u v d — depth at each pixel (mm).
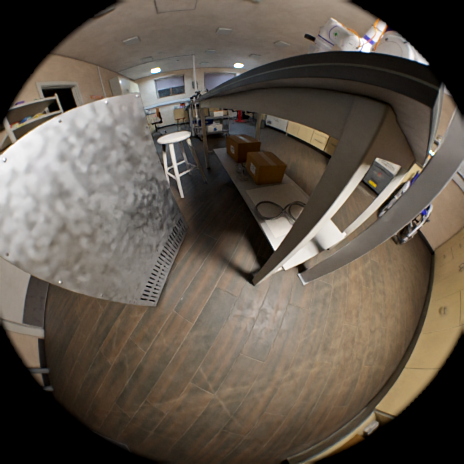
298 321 544
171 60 1836
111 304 539
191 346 468
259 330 531
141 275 466
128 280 387
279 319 562
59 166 112
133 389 225
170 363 391
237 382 348
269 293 658
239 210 1066
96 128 169
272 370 383
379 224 239
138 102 251
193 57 1837
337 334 452
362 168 91
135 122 282
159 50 1110
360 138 74
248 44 1336
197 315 579
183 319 558
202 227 953
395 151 95
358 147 80
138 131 311
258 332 524
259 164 769
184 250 829
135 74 1955
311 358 395
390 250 760
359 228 949
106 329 426
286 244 274
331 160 118
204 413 208
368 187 1526
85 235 215
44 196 92
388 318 399
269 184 893
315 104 105
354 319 483
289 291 659
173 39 841
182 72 2935
